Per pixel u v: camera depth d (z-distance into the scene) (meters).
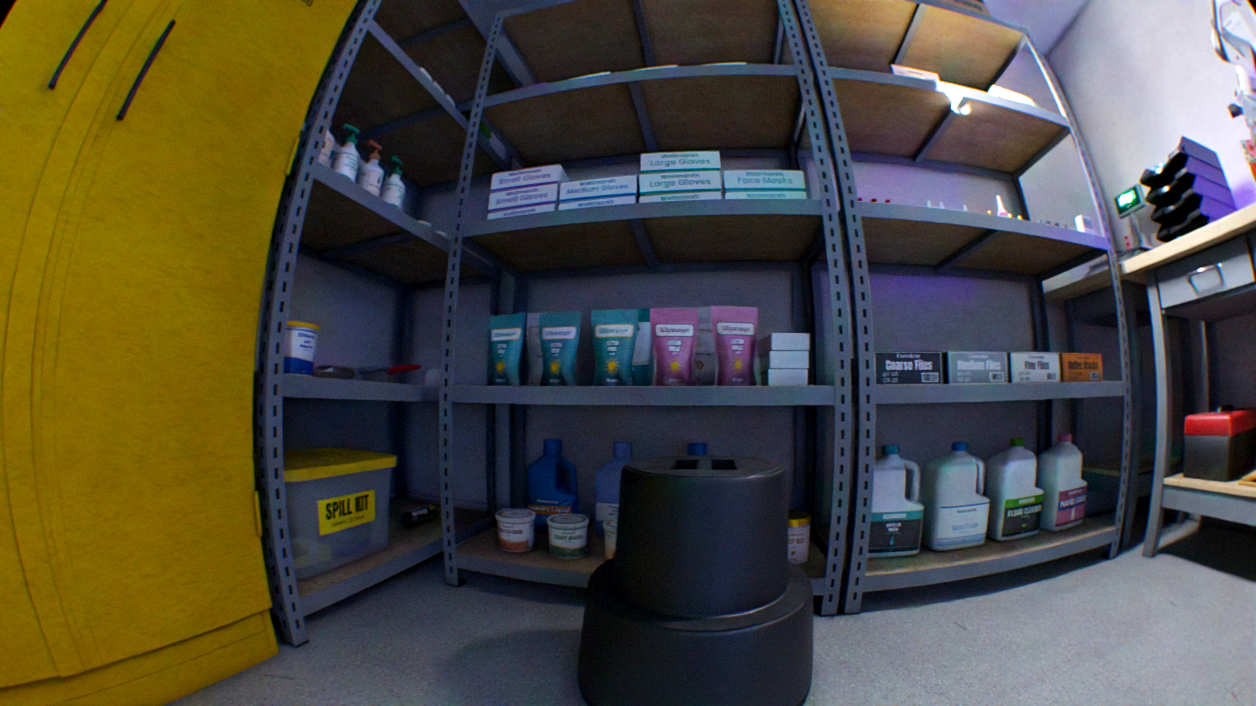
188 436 0.421
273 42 0.454
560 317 1.140
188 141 0.359
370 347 1.437
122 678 0.187
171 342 0.393
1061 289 1.048
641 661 0.512
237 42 0.377
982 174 1.220
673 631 0.506
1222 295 0.327
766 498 0.579
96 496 0.241
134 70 0.206
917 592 0.877
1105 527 0.706
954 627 0.666
